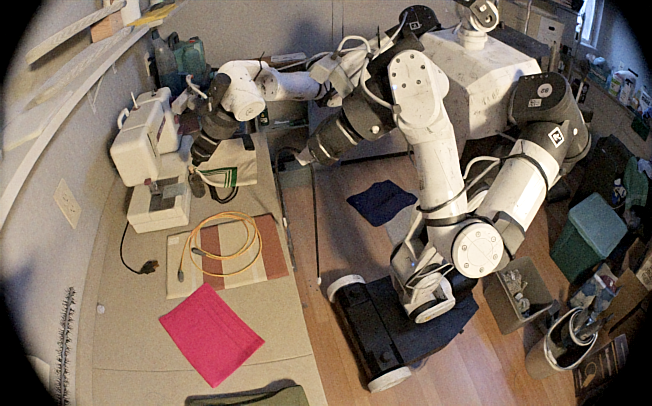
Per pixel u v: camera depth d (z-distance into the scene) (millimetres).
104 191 789
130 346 525
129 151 611
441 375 1270
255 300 640
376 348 1232
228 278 675
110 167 850
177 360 520
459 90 521
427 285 958
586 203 1546
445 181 417
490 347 1345
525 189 394
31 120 302
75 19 556
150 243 743
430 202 429
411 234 983
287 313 620
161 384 474
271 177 932
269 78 653
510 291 1403
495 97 474
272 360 542
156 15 788
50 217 483
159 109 756
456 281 1285
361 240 1914
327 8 1596
